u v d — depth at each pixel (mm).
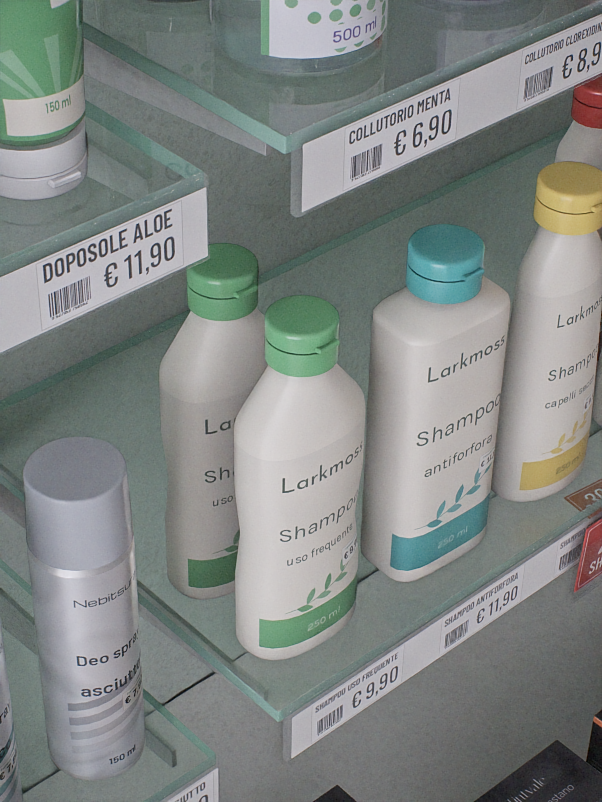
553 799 1034
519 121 1256
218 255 810
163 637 1259
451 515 901
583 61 749
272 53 679
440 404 845
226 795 1232
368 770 1252
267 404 784
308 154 656
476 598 912
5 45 575
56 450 729
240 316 808
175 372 819
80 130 611
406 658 892
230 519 872
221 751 1263
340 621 879
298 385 780
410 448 856
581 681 1322
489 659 1338
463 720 1290
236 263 805
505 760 1261
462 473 888
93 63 745
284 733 1277
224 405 826
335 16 671
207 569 886
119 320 1071
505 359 922
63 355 1052
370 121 672
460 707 1300
